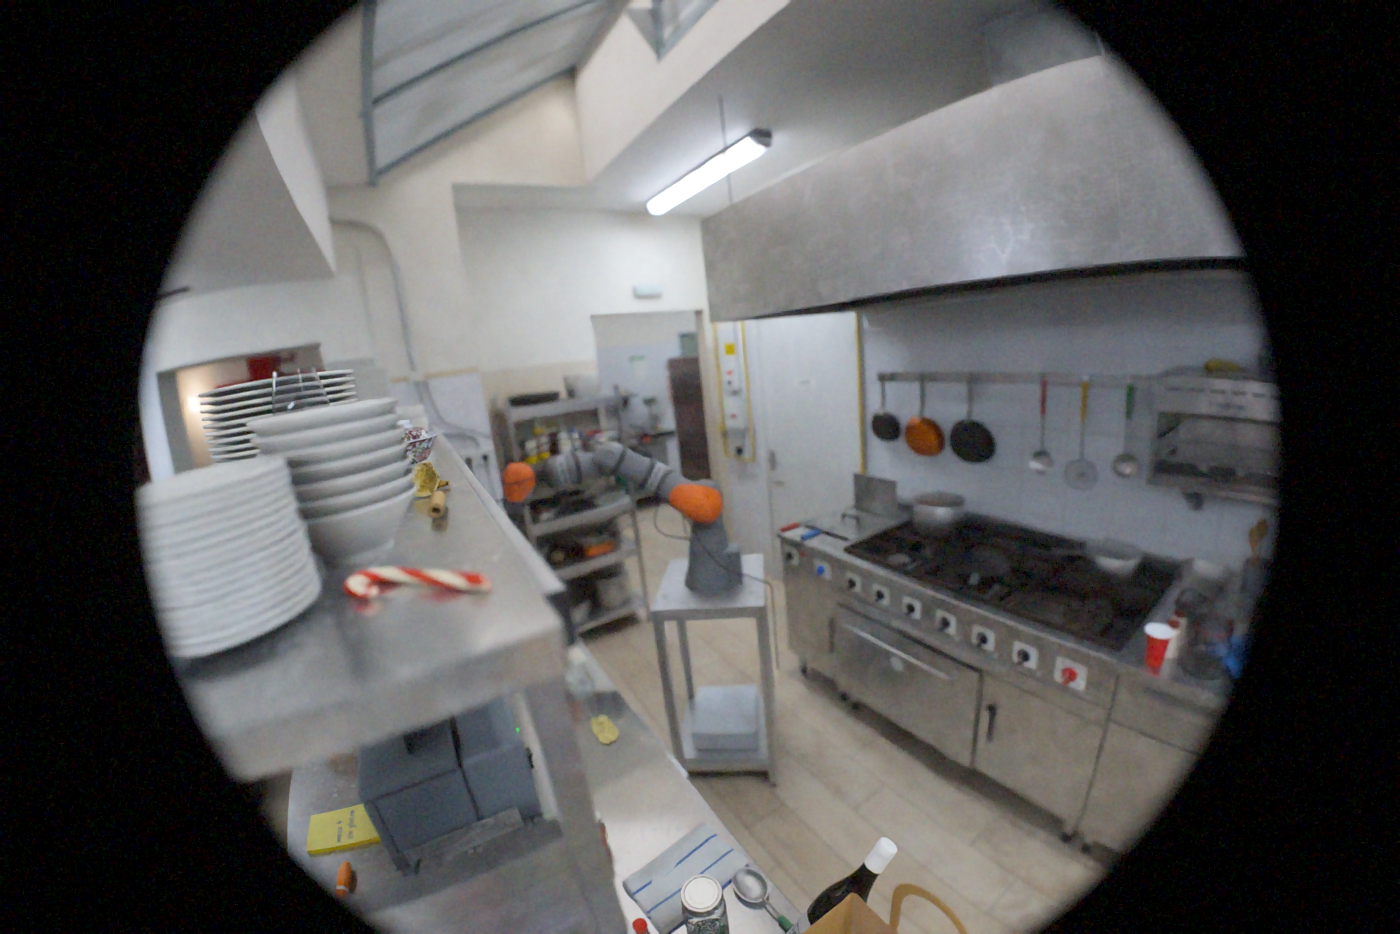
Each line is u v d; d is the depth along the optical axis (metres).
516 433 3.374
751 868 0.916
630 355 6.379
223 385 4.151
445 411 2.677
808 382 3.294
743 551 4.413
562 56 2.474
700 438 4.675
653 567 4.515
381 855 0.546
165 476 1.971
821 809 1.961
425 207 2.473
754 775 2.182
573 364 3.520
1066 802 1.525
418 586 0.446
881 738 2.305
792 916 0.820
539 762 0.711
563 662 0.366
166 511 0.289
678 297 3.889
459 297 2.634
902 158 1.311
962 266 1.244
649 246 3.703
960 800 1.894
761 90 1.942
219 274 1.755
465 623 0.372
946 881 1.564
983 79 1.880
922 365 2.553
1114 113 0.856
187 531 0.309
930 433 2.498
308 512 0.459
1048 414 2.061
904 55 1.699
